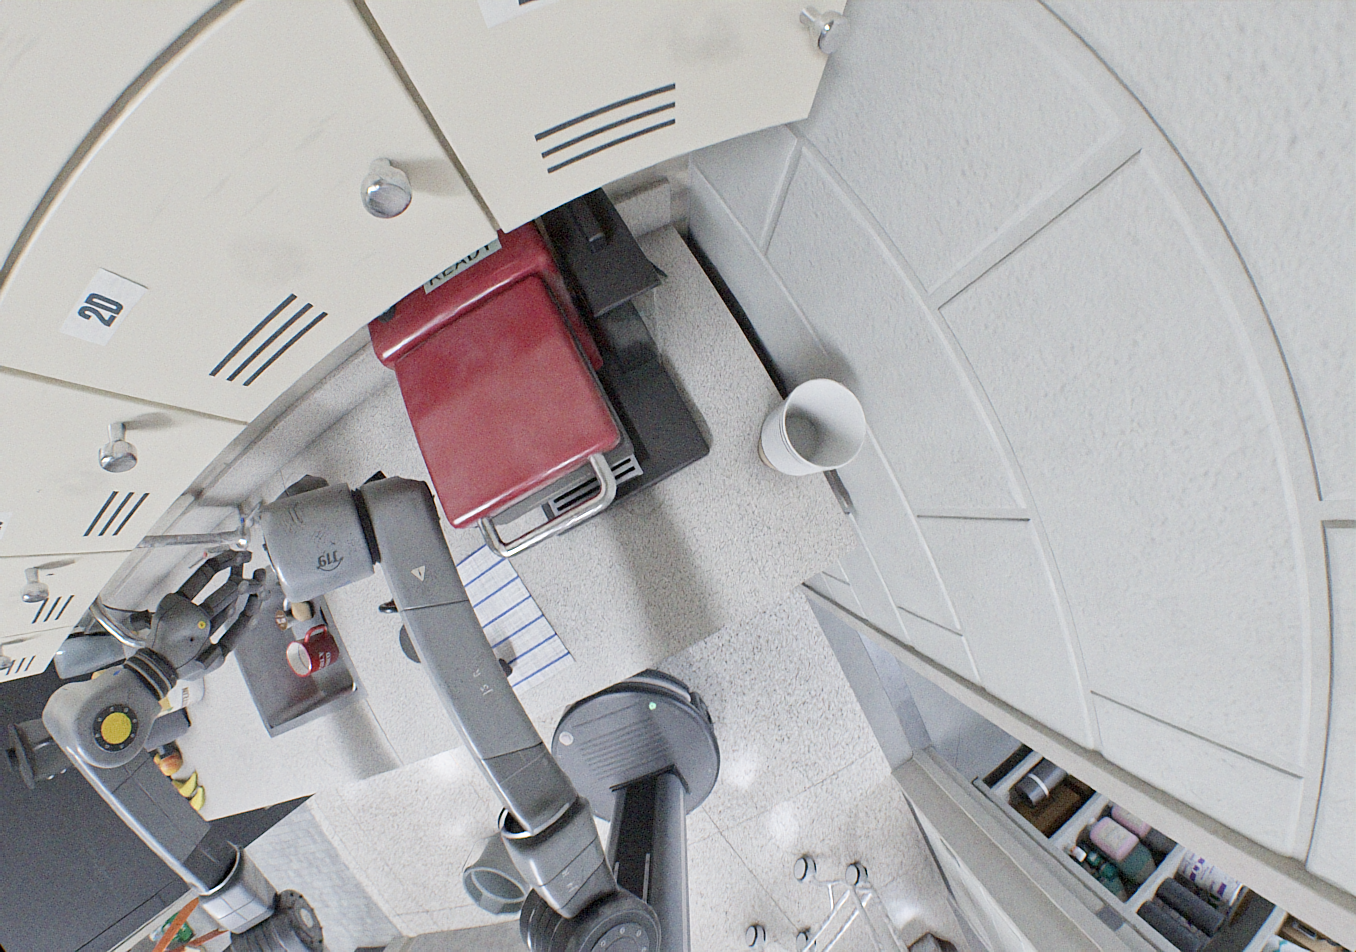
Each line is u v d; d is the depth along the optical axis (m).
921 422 0.371
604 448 0.277
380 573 0.554
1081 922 0.406
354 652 0.536
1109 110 0.094
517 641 0.545
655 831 0.837
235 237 0.101
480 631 0.276
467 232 0.188
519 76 0.121
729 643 1.421
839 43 0.139
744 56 0.156
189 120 0.056
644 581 0.561
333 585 0.223
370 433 0.580
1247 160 0.053
